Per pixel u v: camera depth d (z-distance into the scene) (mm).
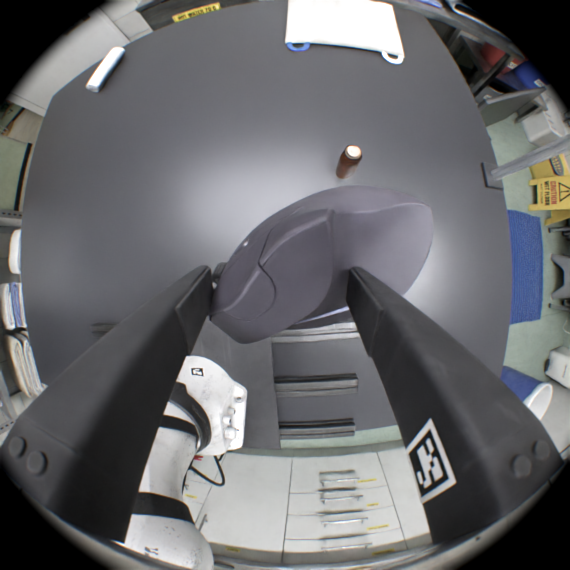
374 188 99
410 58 364
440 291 415
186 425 268
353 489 871
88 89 409
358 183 413
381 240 99
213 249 446
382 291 74
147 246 457
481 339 413
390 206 90
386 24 315
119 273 469
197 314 80
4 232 709
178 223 448
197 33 400
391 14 298
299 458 1164
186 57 411
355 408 449
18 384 643
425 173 398
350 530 615
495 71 498
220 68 410
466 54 761
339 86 395
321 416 456
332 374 446
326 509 764
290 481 996
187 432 258
